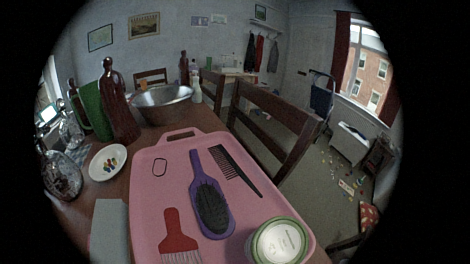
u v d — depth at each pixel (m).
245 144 0.488
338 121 1.463
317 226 0.564
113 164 0.245
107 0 0.495
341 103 1.337
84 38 0.649
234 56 1.592
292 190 0.923
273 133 1.705
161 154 0.305
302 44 1.754
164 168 0.268
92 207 0.134
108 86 0.220
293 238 0.091
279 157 0.321
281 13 1.595
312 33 1.413
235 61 1.693
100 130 0.292
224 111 2.249
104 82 0.207
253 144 1.493
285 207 0.179
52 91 0.467
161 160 0.288
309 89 2.016
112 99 0.244
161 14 1.080
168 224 0.157
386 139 0.524
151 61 1.458
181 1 1.051
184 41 1.487
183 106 0.432
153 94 0.527
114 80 0.231
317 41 1.404
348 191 0.722
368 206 0.394
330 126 1.644
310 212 0.695
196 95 0.586
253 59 1.924
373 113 0.838
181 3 1.074
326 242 0.408
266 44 1.983
